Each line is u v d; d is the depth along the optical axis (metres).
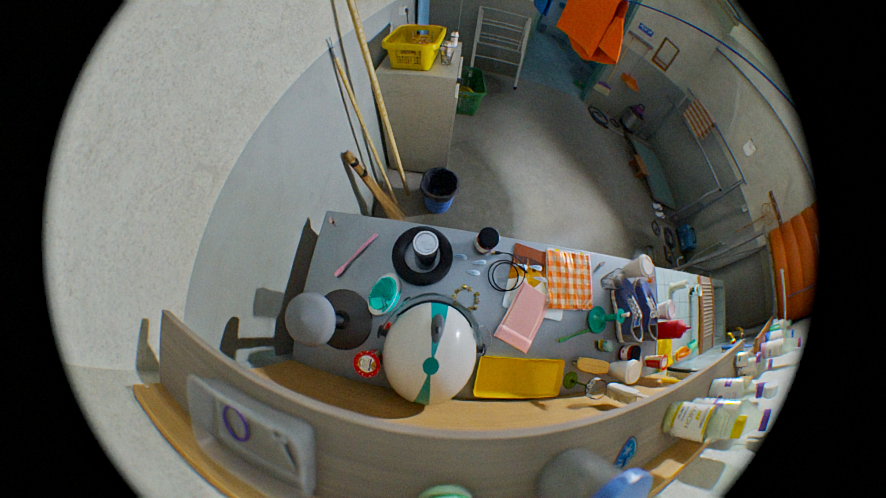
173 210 0.212
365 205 1.393
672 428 0.094
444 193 1.659
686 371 0.307
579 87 2.573
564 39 3.669
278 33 0.306
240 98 0.303
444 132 1.303
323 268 0.667
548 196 1.757
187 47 0.108
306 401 0.152
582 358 0.553
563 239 1.625
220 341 0.337
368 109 1.079
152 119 0.113
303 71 0.477
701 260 1.025
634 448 0.113
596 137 2.131
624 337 0.562
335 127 0.792
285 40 0.343
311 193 0.737
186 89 0.158
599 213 1.734
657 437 0.110
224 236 0.362
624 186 1.889
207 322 0.304
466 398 0.547
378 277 0.666
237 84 0.276
